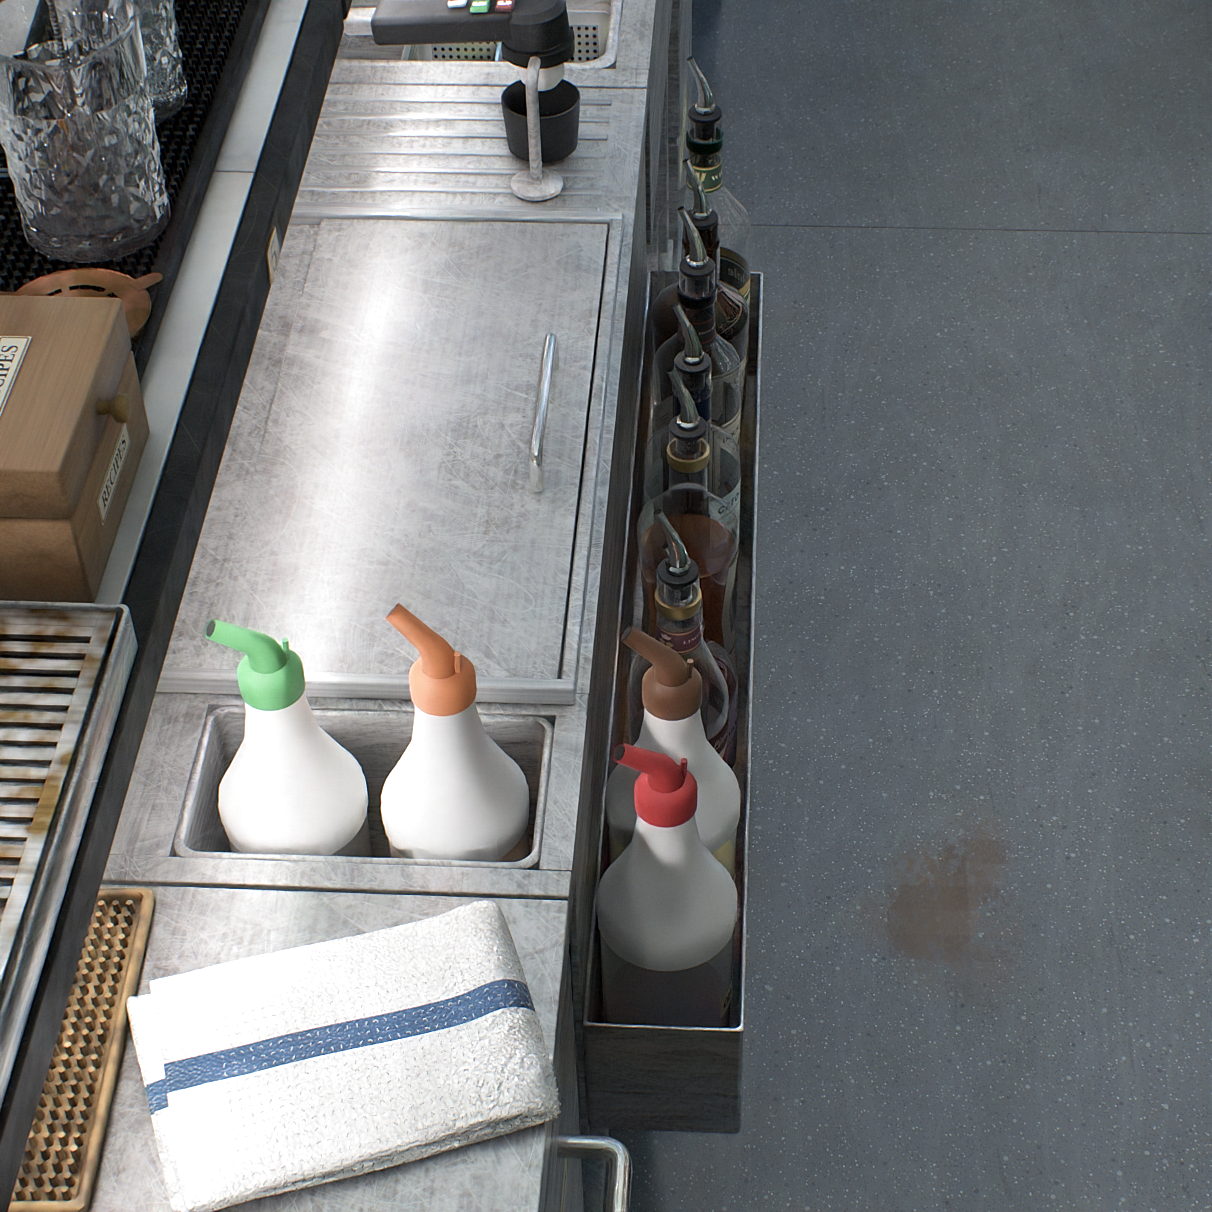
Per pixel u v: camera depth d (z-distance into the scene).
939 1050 2.248
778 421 2.948
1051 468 2.871
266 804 1.414
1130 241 3.217
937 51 3.594
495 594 1.549
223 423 1.345
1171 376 2.998
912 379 3.004
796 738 2.550
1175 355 3.030
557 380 1.715
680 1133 2.185
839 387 2.995
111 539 1.234
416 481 1.635
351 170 1.943
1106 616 2.679
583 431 1.671
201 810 1.462
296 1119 1.243
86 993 1.324
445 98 2.021
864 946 2.341
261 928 1.364
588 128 1.986
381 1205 1.228
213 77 1.566
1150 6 3.680
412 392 1.708
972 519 2.805
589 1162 1.992
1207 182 3.319
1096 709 2.572
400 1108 1.248
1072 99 3.486
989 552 2.762
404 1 1.891
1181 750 2.525
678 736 1.514
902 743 2.541
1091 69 3.547
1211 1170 2.145
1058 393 2.977
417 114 2.004
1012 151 3.387
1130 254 3.195
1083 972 2.312
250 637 1.350
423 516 1.608
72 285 1.368
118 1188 1.239
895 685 2.605
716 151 1.952
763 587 2.726
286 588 1.558
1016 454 2.891
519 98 1.958
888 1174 2.149
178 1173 1.225
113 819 1.134
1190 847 2.426
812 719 2.570
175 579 1.243
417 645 1.350
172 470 1.285
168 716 1.491
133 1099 1.279
